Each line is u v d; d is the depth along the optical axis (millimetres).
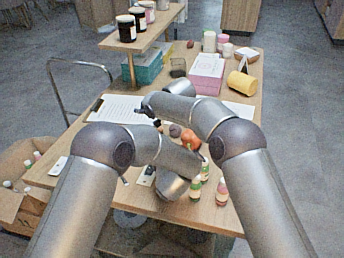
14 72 3081
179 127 947
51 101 2589
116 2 4078
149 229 1252
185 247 1147
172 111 535
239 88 1165
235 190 372
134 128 421
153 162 467
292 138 2140
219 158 394
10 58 3390
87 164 342
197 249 1176
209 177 811
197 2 5557
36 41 3853
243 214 362
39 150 1343
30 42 3823
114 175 359
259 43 3743
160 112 583
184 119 496
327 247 1434
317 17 4684
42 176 817
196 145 866
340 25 3496
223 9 3761
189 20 4594
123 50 1032
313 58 3338
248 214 355
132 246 1188
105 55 3448
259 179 358
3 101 2594
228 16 3805
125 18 1002
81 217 325
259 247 340
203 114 442
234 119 407
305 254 321
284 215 339
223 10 3771
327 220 1562
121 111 1082
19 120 2348
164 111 565
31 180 805
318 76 2963
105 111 1082
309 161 1938
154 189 776
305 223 1547
